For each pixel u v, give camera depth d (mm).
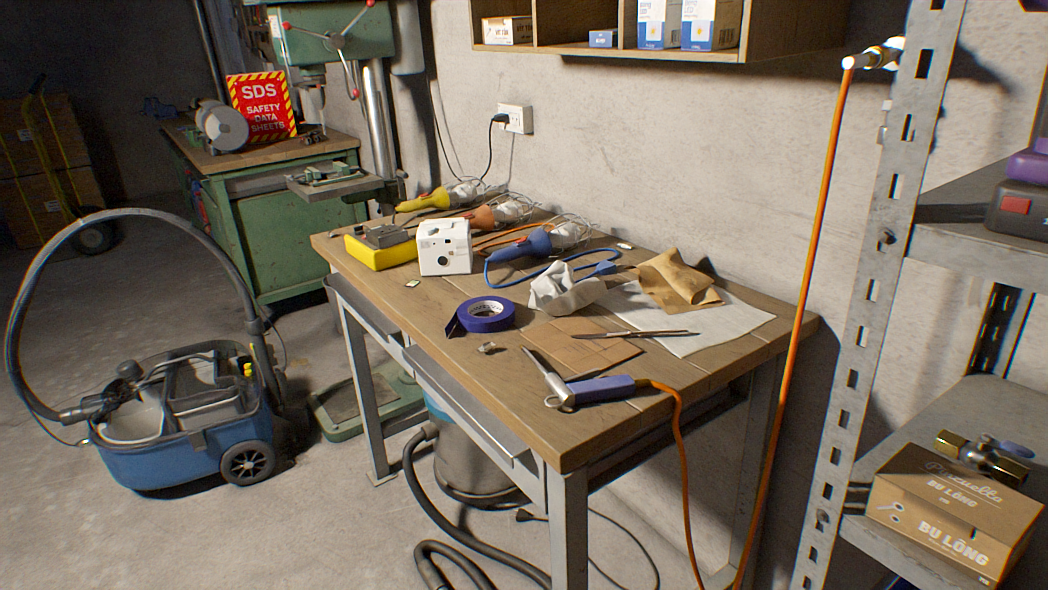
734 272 1207
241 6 3802
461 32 1807
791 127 1018
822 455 653
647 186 1341
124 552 1745
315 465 2031
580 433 818
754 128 1077
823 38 872
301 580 1621
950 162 838
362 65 1879
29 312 3287
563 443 802
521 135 1698
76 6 4670
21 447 2218
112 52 4887
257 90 2821
